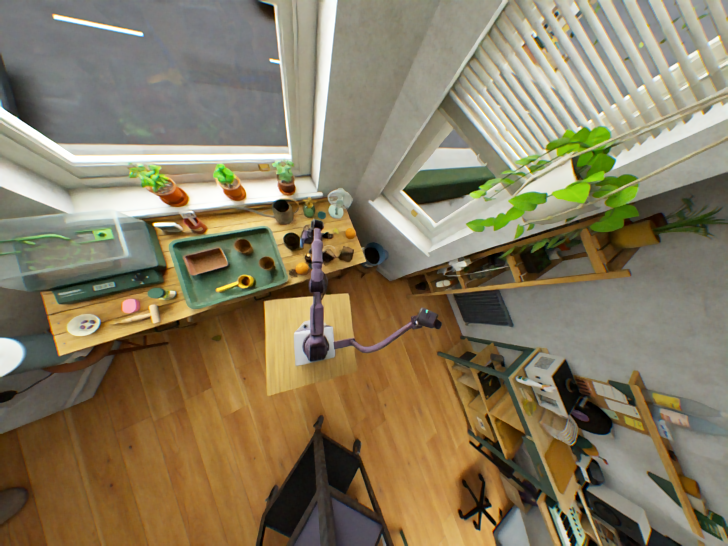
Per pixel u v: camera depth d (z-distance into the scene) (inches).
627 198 14.61
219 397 54.81
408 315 86.63
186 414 51.40
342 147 32.82
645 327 43.54
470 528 78.17
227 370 56.74
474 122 26.16
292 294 68.34
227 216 36.82
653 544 54.34
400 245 58.30
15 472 39.55
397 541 66.17
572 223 31.42
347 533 39.28
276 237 39.74
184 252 32.90
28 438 40.96
